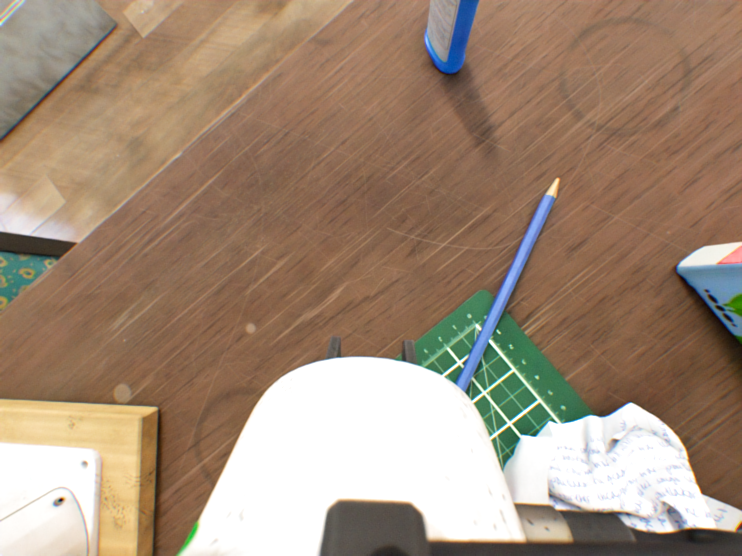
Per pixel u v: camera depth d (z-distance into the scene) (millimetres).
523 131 197
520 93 198
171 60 1209
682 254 184
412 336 198
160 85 1209
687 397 180
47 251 682
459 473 59
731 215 182
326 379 77
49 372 223
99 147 1223
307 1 1162
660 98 189
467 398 85
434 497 52
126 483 195
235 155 217
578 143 193
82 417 200
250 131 216
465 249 197
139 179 1199
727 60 187
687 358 181
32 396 224
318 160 210
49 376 223
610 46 194
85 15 1148
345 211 207
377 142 206
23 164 1255
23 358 226
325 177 209
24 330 227
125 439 197
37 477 186
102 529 195
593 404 185
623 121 191
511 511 60
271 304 209
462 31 171
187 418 211
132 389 216
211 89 1186
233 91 1176
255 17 1180
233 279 212
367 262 203
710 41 188
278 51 1165
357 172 207
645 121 190
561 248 191
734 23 187
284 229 210
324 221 208
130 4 1240
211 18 1199
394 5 210
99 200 1213
